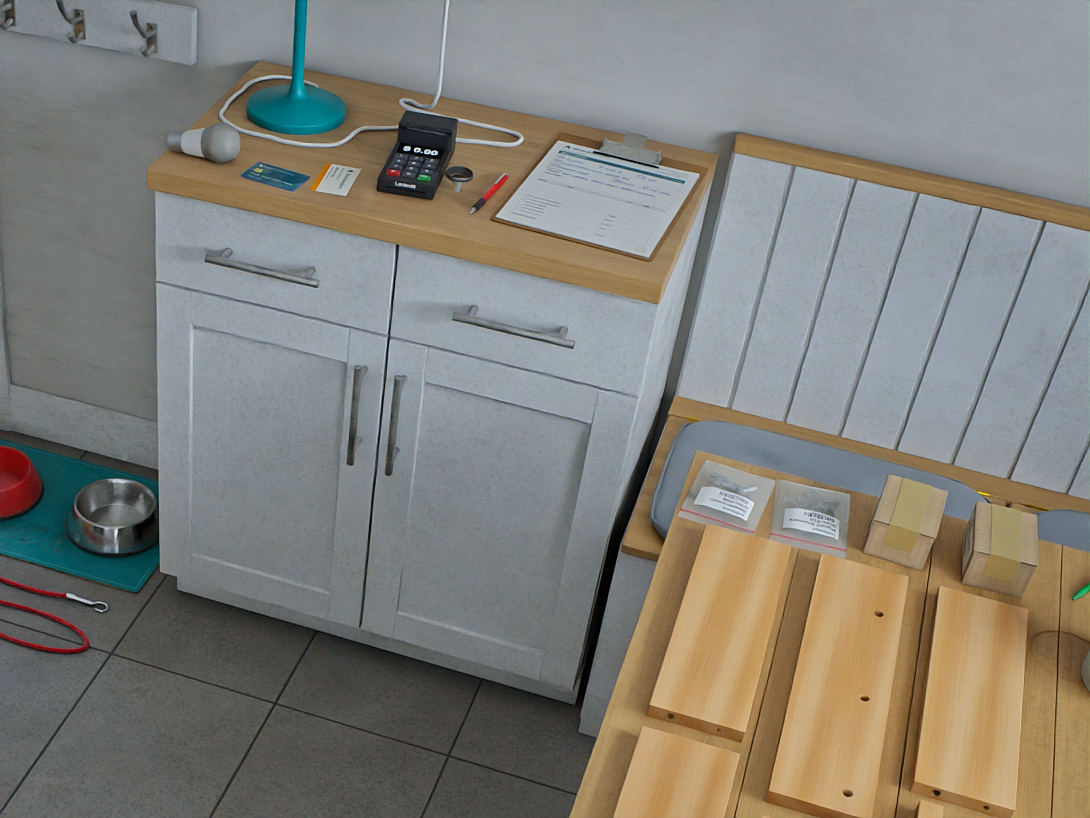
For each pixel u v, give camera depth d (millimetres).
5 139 2805
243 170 2245
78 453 3189
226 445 2551
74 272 2938
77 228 2872
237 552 2691
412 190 2199
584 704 2584
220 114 2363
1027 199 2213
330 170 2255
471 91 2439
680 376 2599
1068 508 2445
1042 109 2150
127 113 2683
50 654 2762
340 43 2466
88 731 2633
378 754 2623
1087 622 1779
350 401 2397
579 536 2402
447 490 2448
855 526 1888
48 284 2978
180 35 2535
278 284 2310
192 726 2651
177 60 2566
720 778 1556
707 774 1560
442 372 2305
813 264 2388
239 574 2710
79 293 2965
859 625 1732
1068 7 2056
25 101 2740
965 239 2283
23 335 3079
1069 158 2177
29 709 2663
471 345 2258
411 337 2286
